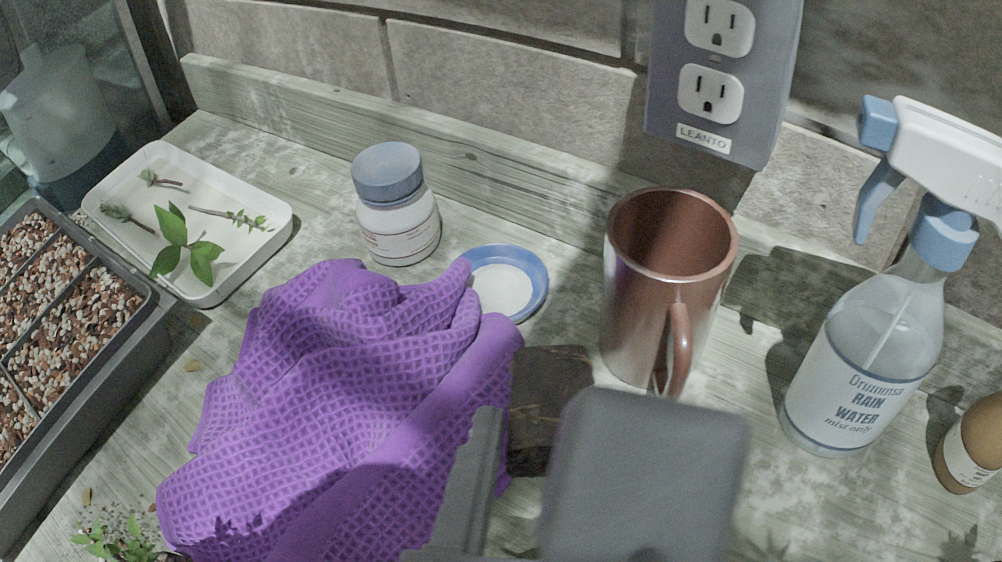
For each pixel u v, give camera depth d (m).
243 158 0.574
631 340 0.345
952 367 0.317
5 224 0.457
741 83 0.275
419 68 0.467
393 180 0.408
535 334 0.412
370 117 0.489
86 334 0.367
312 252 0.478
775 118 0.278
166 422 0.380
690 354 0.293
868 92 0.278
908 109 0.190
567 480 0.072
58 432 0.318
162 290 0.395
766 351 0.386
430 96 0.483
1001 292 0.291
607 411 0.073
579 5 0.352
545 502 0.081
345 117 0.507
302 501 0.335
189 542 0.309
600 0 0.341
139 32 0.683
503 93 0.439
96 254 0.422
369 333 0.347
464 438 0.342
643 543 0.068
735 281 0.391
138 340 0.366
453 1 0.401
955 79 0.239
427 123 0.460
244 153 0.579
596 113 0.406
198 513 0.324
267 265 0.473
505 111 0.450
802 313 0.373
